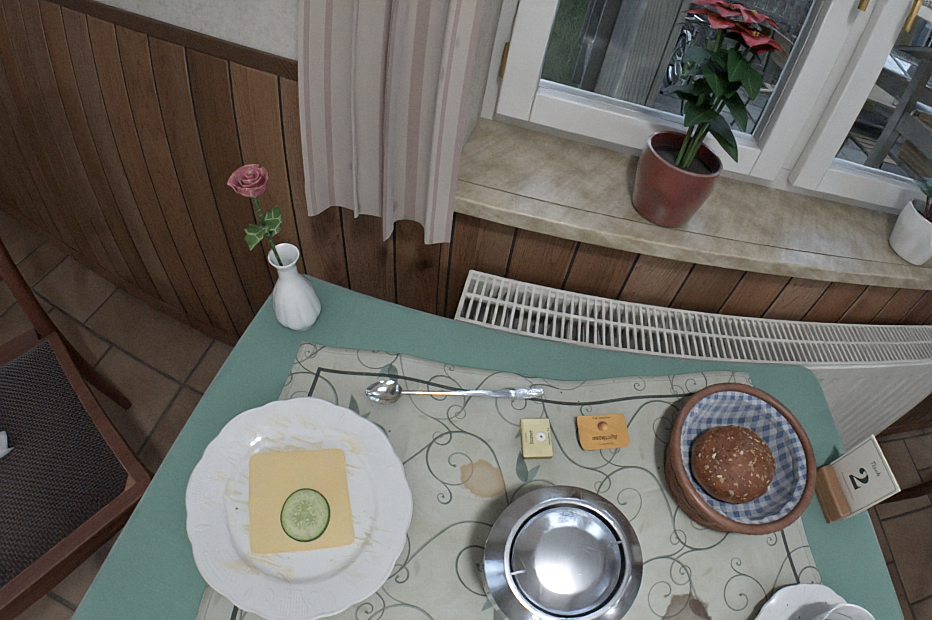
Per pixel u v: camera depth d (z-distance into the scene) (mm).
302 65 384
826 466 386
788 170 813
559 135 769
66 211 648
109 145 551
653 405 459
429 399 388
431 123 445
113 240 681
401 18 376
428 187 454
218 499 202
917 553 732
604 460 381
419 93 439
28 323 524
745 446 372
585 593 187
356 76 410
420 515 277
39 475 196
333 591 183
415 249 637
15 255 618
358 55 401
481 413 394
